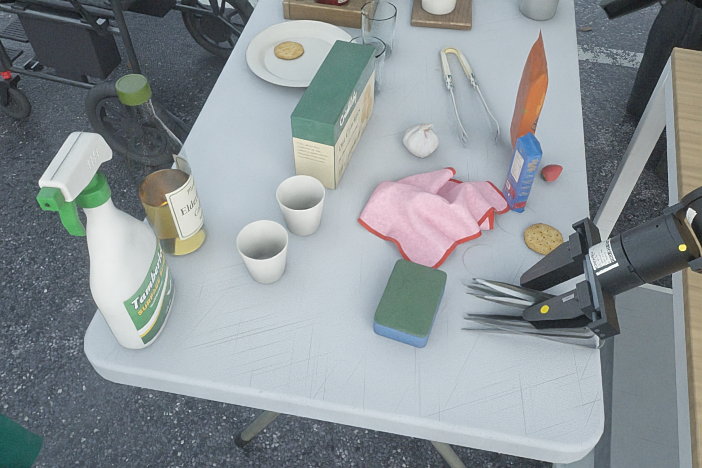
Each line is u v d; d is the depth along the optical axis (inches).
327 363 28.01
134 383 28.70
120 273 24.91
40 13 66.96
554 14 45.80
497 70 41.75
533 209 33.88
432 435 26.91
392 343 28.66
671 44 73.62
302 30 43.82
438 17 44.80
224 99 39.78
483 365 27.96
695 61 40.75
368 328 29.16
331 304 30.00
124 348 28.47
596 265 25.76
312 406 26.98
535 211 33.79
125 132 74.00
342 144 33.70
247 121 38.43
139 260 25.78
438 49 43.26
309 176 32.02
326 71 33.92
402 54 42.88
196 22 88.10
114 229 24.17
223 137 37.51
